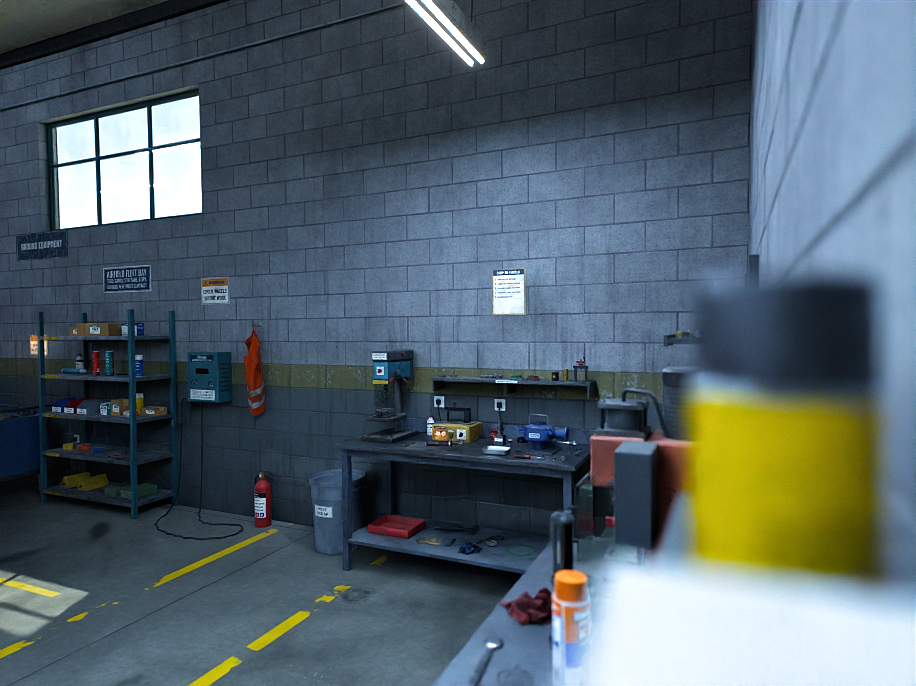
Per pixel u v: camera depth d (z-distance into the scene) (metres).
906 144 0.351
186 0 5.531
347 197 4.897
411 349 4.525
